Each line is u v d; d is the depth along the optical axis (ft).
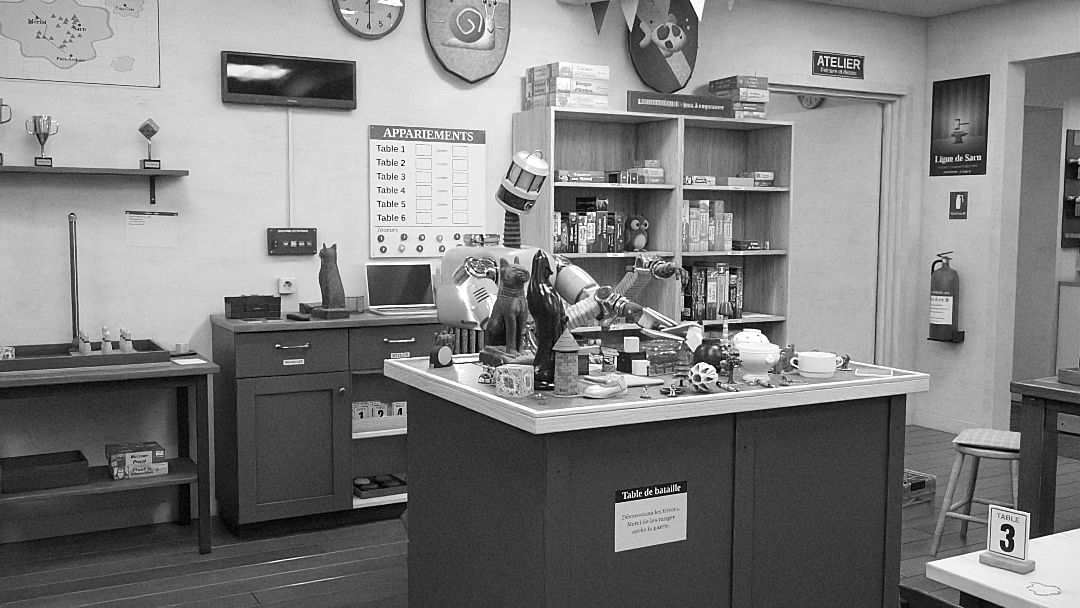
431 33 16.035
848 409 9.144
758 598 8.801
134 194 14.244
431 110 16.257
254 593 12.014
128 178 14.191
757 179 18.320
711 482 8.456
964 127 20.690
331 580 12.456
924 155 21.584
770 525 8.804
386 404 15.025
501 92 16.820
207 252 14.774
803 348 23.898
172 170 13.930
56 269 13.844
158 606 11.603
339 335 14.221
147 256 14.387
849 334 22.558
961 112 20.740
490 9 16.423
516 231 11.915
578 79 16.195
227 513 14.671
